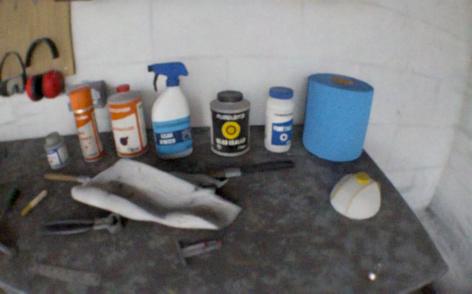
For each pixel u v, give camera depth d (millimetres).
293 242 435
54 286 311
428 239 395
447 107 862
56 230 412
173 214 465
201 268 389
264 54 750
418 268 341
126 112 619
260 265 394
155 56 730
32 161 659
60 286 315
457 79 791
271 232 459
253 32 714
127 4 635
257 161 668
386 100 841
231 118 639
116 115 619
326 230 455
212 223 450
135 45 706
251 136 788
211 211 502
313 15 690
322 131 648
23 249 361
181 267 389
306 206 517
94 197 467
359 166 642
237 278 373
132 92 641
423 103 850
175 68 584
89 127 619
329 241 431
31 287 292
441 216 1033
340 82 676
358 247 411
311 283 357
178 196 519
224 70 769
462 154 886
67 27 621
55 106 770
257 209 513
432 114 877
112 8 634
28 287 289
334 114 609
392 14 674
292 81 797
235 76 781
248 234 455
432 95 832
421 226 430
